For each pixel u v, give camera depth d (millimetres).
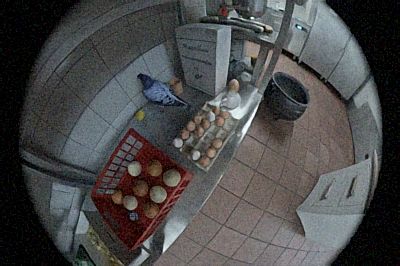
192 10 458
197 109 608
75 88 235
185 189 441
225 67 499
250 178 633
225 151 499
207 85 584
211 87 579
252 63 871
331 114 771
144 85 421
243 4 306
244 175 645
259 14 344
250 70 826
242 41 715
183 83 715
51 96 127
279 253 339
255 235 460
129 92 538
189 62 510
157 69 619
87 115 354
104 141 516
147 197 418
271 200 551
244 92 644
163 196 380
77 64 187
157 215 257
